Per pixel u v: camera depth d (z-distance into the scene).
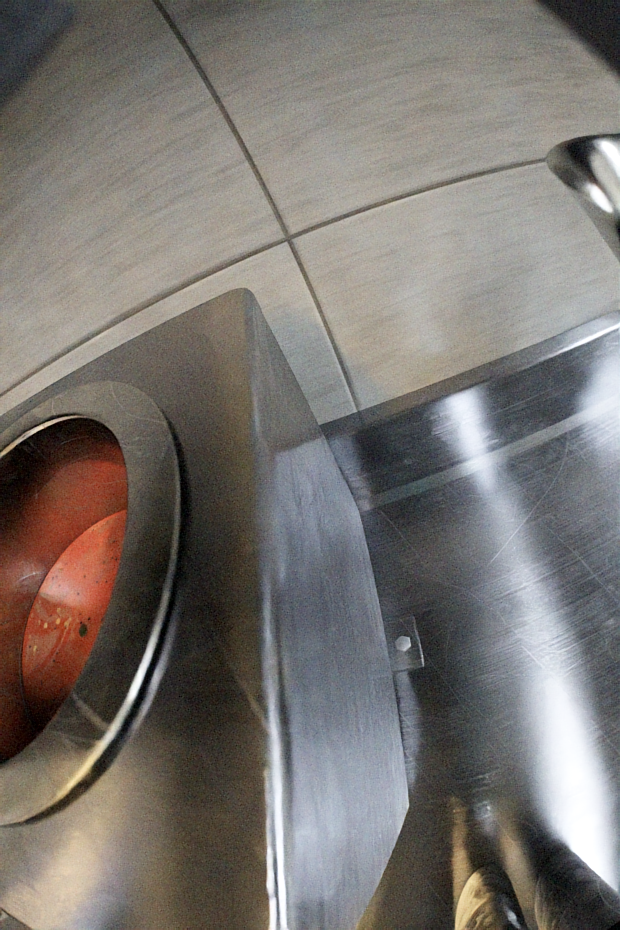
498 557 0.242
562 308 0.219
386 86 0.134
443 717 0.182
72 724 0.061
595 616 0.167
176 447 0.116
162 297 0.218
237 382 0.124
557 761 0.114
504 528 0.254
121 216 0.182
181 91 0.138
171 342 0.168
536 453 0.277
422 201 0.178
